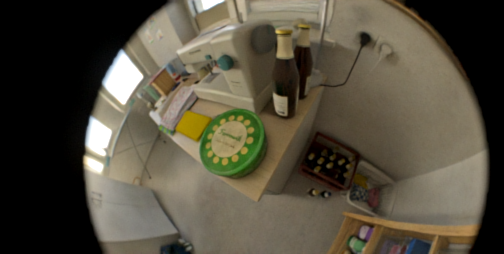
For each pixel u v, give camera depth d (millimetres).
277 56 164
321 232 940
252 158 256
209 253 866
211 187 1044
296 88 240
